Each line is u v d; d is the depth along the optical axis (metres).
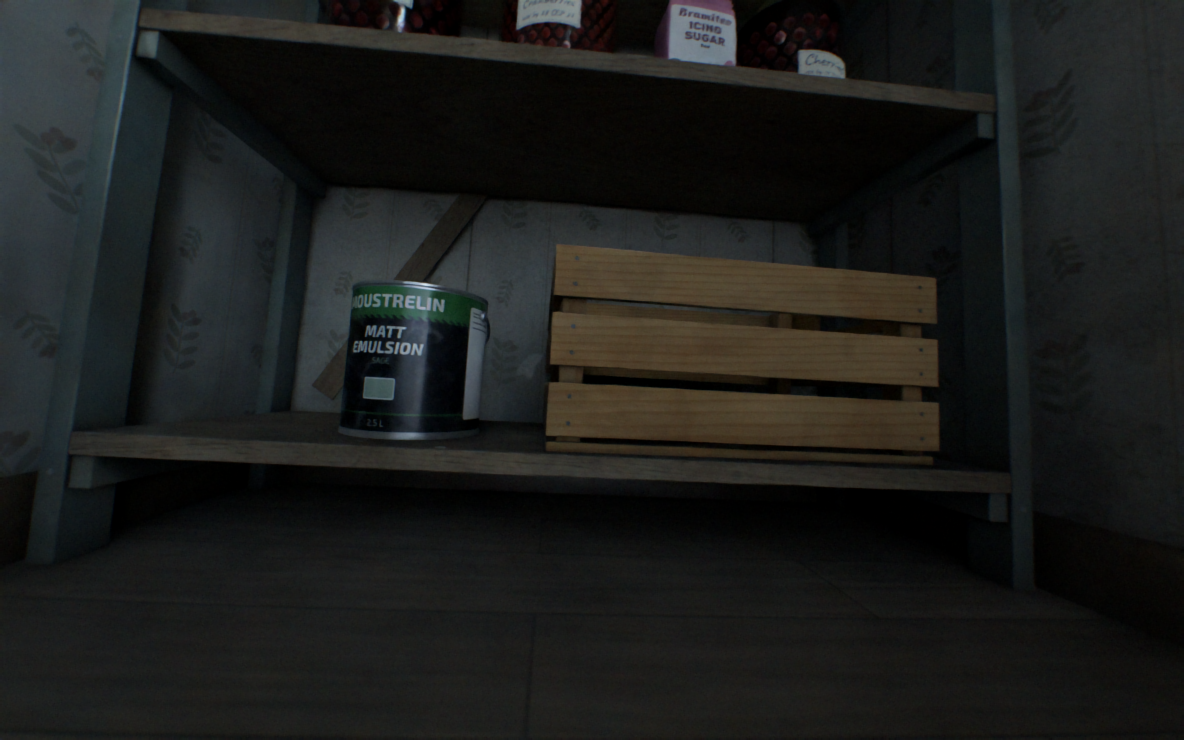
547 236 0.681
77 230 0.343
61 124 0.348
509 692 0.219
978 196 0.427
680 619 0.299
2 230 0.314
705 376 0.642
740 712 0.213
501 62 0.385
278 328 0.581
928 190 0.537
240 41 0.374
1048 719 0.217
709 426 0.379
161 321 0.450
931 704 0.225
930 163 0.466
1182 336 0.308
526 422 0.634
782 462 0.375
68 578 0.304
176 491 0.465
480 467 0.349
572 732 0.195
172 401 0.469
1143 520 0.323
